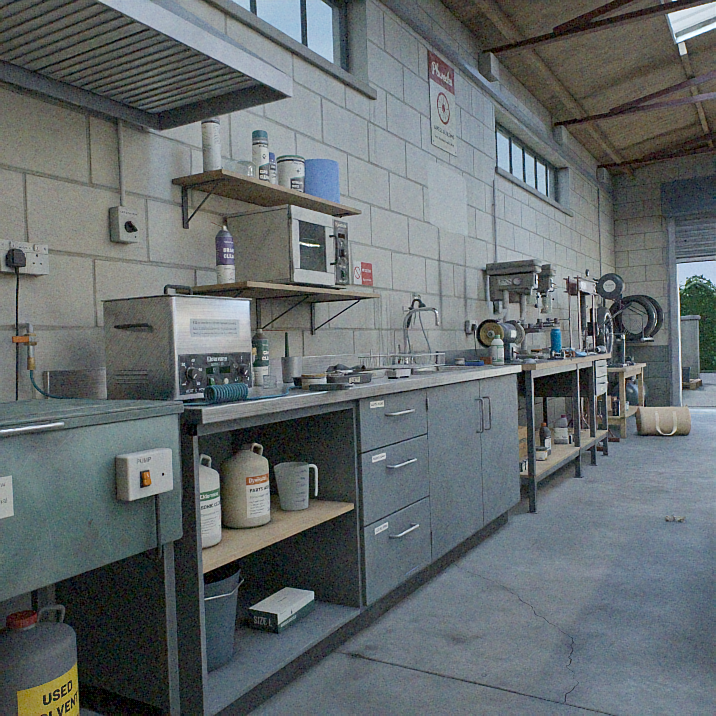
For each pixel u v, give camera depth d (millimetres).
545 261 6693
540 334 6478
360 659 2287
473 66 5105
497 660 2245
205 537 1912
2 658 1376
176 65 1919
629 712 1907
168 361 1811
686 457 5832
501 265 5081
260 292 2571
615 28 5452
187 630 1764
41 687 1395
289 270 2535
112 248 2236
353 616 2379
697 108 7281
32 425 1196
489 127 5380
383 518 2545
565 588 2871
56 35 1715
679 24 5749
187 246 2528
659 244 9516
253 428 2633
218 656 1993
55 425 1231
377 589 2490
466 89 4972
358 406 2413
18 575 1211
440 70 4555
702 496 4412
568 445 5241
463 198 4867
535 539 3591
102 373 2165
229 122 2748
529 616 2593
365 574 2422
